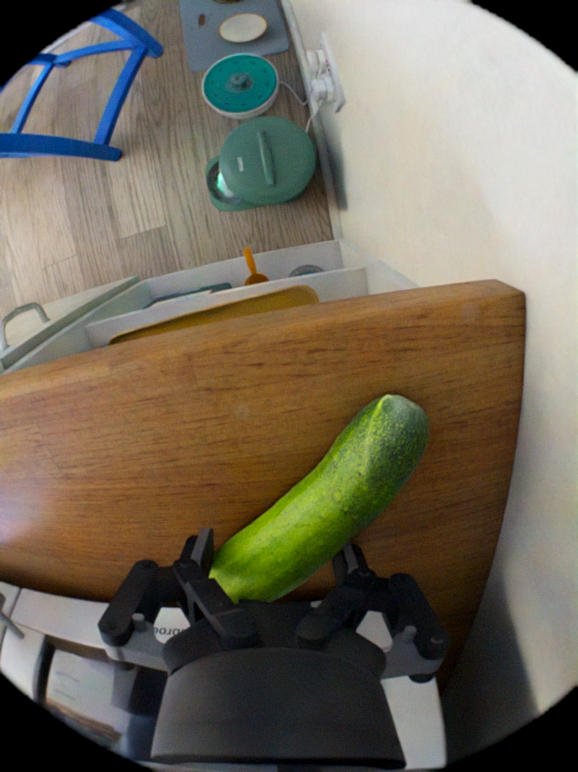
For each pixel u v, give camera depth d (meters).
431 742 0.120
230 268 0.891
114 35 0.693
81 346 0.587
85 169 0.911
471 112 0.167
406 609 0.146
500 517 0.237
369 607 0.171
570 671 0.105
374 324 0.181
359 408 0.199
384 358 0.188
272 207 0.988
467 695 0.289
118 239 1.007
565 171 0.109
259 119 0.632
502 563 0.240
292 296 0.583
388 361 0.189
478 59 0.127
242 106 0.800
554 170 0.117
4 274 1.022
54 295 1.064
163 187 0.953
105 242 1.008
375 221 0.518
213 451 0.209
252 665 0.086
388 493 0.173
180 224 0.999
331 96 0.516
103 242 1.008
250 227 1.009
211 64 0.798
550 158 0.116
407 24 0.177
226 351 0.186
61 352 0.526
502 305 0.177
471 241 0.229
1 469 0.219
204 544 0.194
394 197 0.389
